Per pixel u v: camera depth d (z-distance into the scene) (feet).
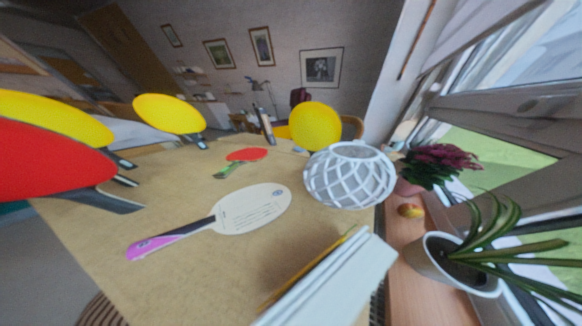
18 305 1.629
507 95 1.053
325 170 0.553
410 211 1.296
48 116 0.828
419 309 0.787
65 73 12.964
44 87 5.460
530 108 0.793
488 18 0.844
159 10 5.836
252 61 6.065
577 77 0.768
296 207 0.858
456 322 0.745
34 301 1.665
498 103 1.115
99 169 0.590
